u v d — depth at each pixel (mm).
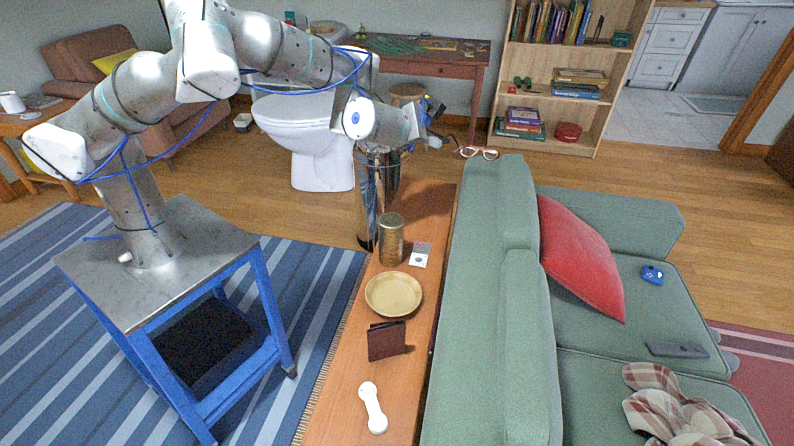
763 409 1484
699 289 1952
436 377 775
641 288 1384
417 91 2878
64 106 2382
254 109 2306
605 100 2760
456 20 2939
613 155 3031
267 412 1460
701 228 2330
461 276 971
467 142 3191
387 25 3079
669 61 3945
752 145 2975
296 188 2633
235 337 1350
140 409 1471
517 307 842
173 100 681
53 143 742
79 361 1629
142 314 913
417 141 971
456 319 868
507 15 2838
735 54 3777
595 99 2760
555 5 2520
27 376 1581
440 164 2910
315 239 2242
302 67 790
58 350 1671
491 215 1166
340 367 840
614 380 1123
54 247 2178
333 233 2284
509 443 652
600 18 2584
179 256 1066
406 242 1158
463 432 679
